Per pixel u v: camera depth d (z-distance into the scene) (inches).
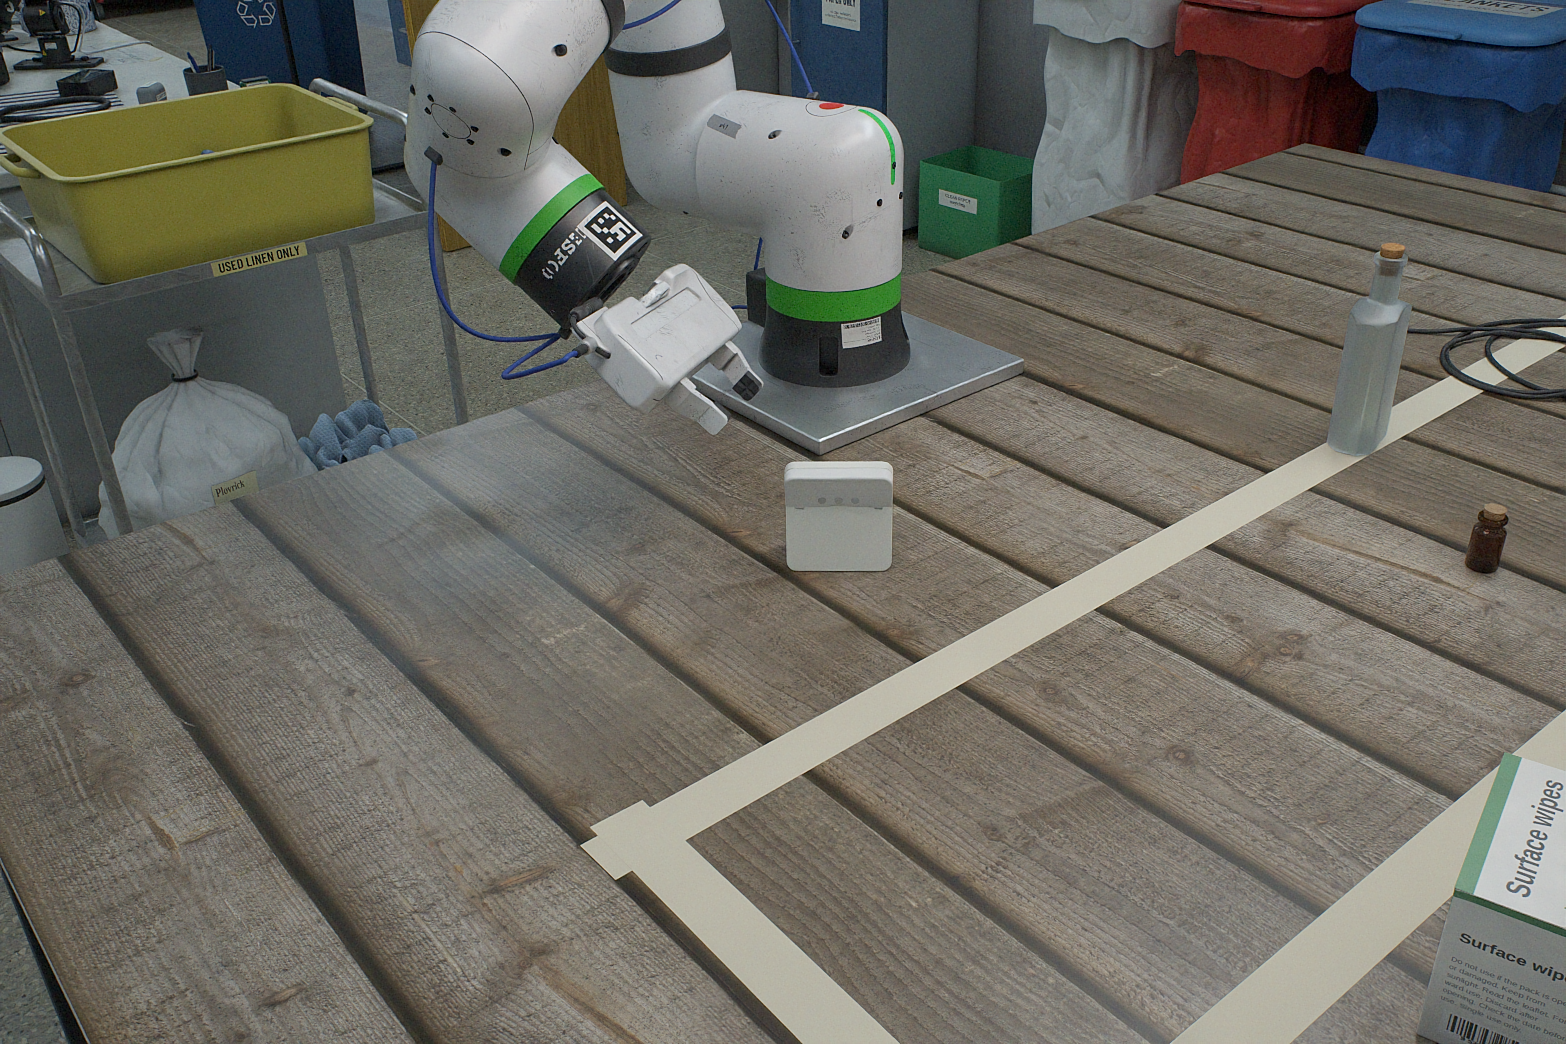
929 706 38.50
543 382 142.95
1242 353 58.17
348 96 98.28
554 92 38.17
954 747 36.98
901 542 46.00
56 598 44.57
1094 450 51.17
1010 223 164.54
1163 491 48.42
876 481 43.25
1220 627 41.35
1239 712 37.92
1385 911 31.71
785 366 55.33
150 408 96.50
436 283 40.41
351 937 31.91
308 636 42.31
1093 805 34.92
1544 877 27.10
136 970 31.31
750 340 59.23
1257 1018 29.27
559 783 36.20
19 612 43.94
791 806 35.19
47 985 50.22
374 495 49.80
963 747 36.97
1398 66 114.19
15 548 104.43
